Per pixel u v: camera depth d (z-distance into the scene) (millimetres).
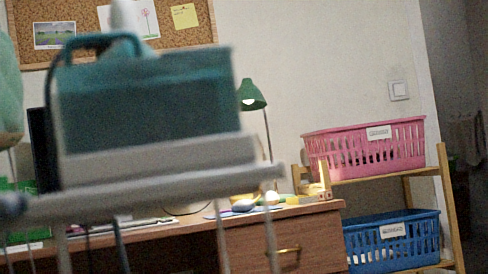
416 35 3100
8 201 920
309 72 3006
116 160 963
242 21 2963
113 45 1176
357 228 2639
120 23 1139
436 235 2702
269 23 2985
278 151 2958
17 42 2768
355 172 2659
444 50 7050
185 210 2866
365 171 2668
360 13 3068
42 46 2785
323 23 3032
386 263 2662
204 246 2495
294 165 2926
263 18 2982
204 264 2546
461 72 6810
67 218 997
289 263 2315
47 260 2696
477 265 5185
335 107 3019
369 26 3072
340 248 2352
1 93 1591
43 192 2593
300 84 2995
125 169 964
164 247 2785
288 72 2988
